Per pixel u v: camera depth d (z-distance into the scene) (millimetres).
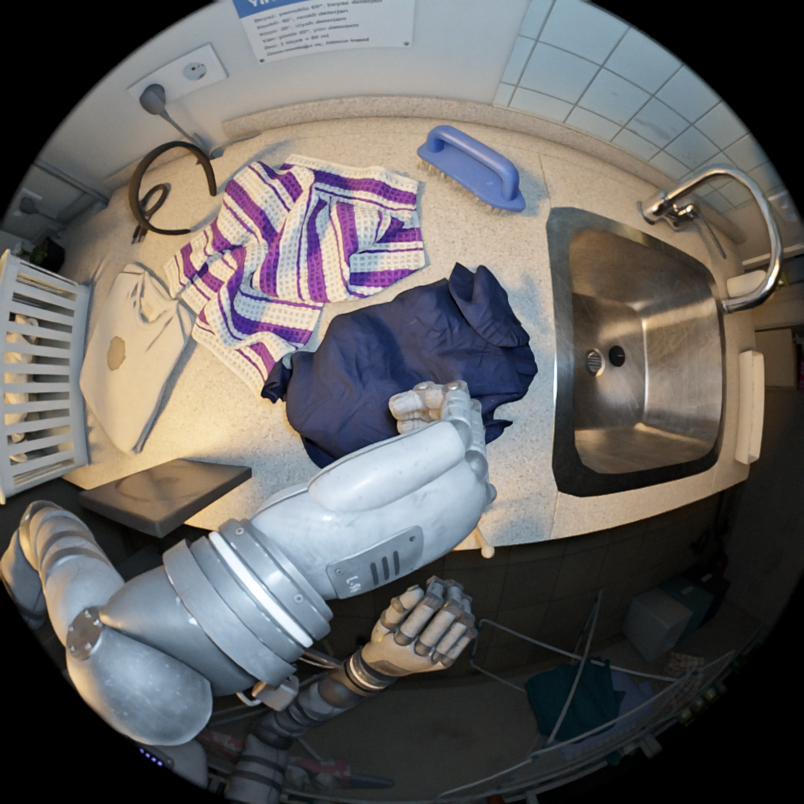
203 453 351
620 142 285
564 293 353
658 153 262
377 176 316
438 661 209
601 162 347
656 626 1007
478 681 1276
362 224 301
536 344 356
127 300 322
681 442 457
